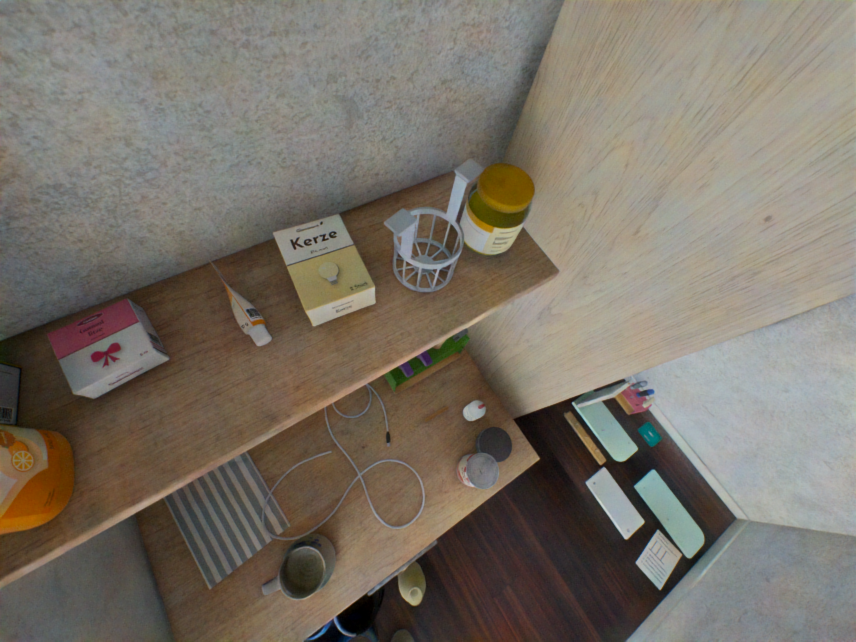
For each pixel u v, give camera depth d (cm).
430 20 29.6
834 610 110.5
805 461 131.1
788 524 149.2
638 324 43.8
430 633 136.6
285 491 74.2
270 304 37.4
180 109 25.1
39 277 29.7
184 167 28.7
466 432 84.2
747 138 26.8
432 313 39.6
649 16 28.4
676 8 26.8
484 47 34.9
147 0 19.8
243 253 39.4
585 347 54.6
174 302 36.1
